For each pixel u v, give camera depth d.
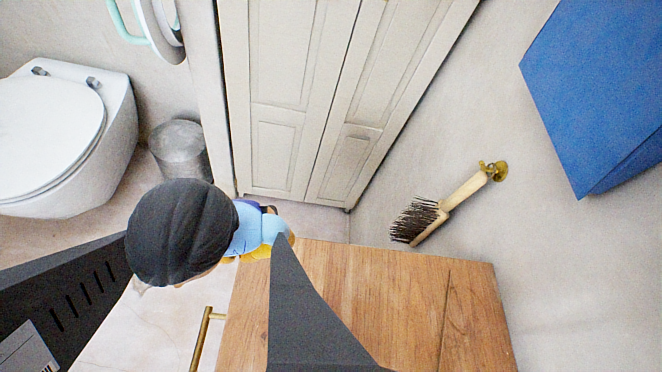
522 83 0.440
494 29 0.527
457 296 0.403
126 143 1.087
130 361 0.960
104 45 0.955
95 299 0.080
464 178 0.545
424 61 0.682
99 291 0.081
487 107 0.512
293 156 1.029
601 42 0.285
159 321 1.031
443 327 0.374
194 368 0.383
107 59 1.000
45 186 0.776
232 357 0.317
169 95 1.119
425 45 0.657
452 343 0.370
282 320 0.053
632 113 0.252
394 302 0.382
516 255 0.401
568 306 0.321
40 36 0.942
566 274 0.329
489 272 0.431
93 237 1.127
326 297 0.368
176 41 0.658
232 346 0.323
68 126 0.843
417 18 0.604
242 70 0.734
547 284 0.349
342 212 1.394
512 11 0.487
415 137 0.791
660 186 0.259
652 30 0.238
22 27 0.920
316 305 0.058
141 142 1.373
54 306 0.069
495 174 0.456
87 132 0.849
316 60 0.705
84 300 0.076
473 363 0.362
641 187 0.273
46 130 0.822
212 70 0.745
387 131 0.884
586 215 0.318
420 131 0.766
